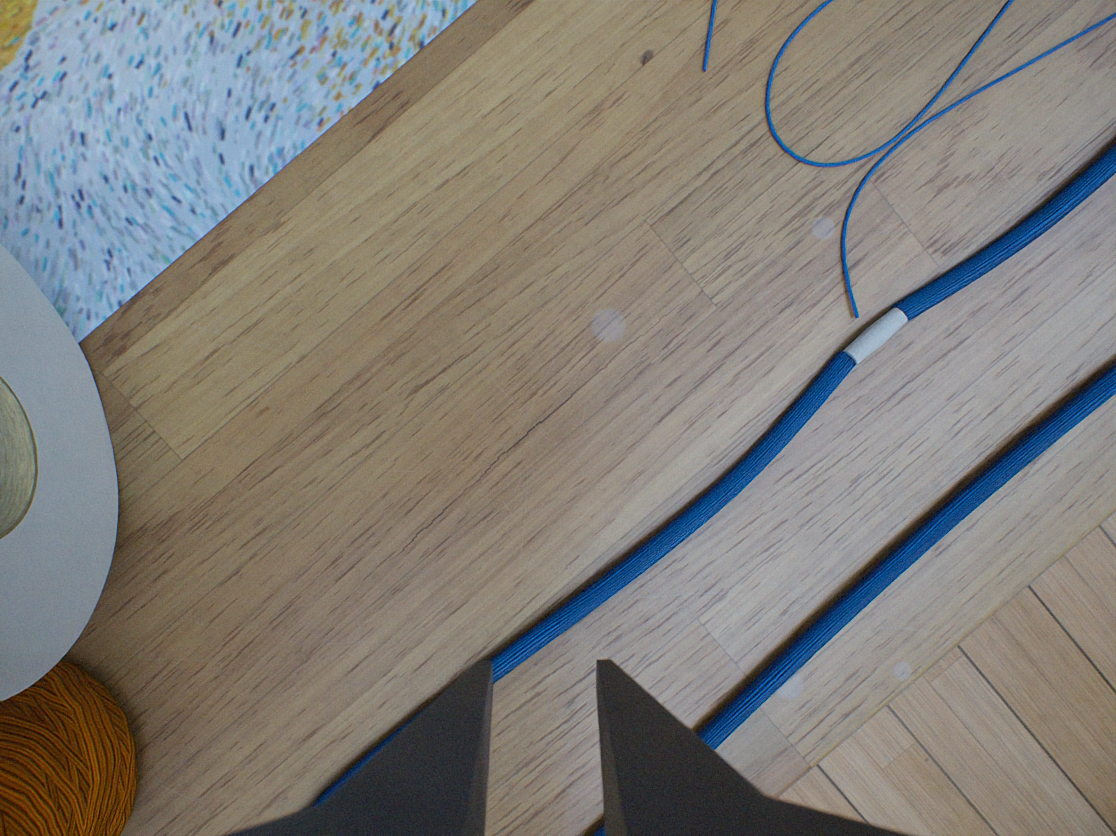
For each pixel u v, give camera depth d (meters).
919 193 0.292
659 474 0.294
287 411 0.286
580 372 0.291
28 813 0.234
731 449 0.295
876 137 0.290
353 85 0.279
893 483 0.299
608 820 0.110
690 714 0.301
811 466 0.297
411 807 0.090
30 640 0.224
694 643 0.299
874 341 0.287
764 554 0.298
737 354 0.293
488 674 0.127
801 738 0.304
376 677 0.294
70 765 0.254
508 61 0.282
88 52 0.274
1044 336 0.298
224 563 0.289
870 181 0.291
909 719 1.104
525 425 0.291
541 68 0.283
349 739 0.295
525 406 0.290
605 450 0.293
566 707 0.298
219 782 0.294
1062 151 0.294
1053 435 0.292
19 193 0.276
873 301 0.294
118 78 0.276
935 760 1.109
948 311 0.296
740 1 0.285
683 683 0.300
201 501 0.287
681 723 0.110
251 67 0.277
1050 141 0.294
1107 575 1.104
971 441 0.299
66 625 0.240
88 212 0.278
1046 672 1.109
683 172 0.288
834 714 0.304
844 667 0.303
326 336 0.285
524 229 0.286
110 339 0.282
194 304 0.282
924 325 0.296
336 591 0.291
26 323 0.249
